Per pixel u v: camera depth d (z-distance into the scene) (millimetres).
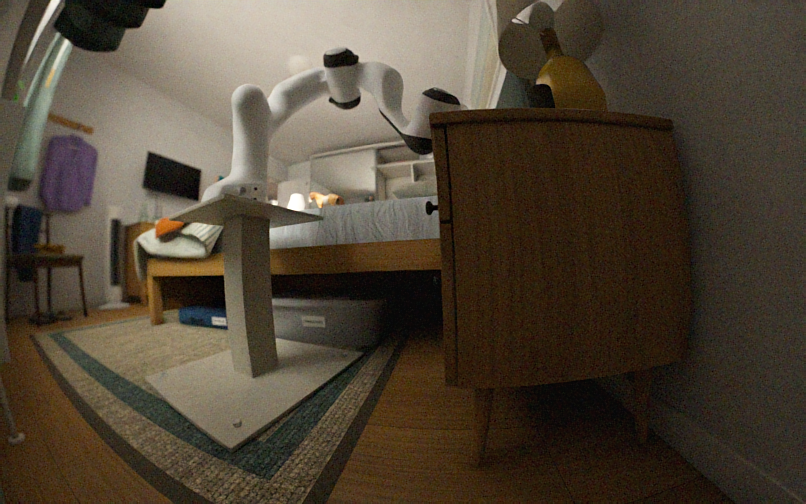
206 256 866
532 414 399
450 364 281
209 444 292
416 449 341
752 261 143
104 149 1288
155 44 1196
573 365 255
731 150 154
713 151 181
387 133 3615
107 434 222
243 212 530
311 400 482
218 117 2529
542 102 288
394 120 640
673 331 230
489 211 276
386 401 496
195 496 187
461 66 2184
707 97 168
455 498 238
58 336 528
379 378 604
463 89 2573
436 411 450
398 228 788
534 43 444
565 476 239
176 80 1697
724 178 172
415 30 1718
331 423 404
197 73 1717
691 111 199
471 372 275
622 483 196
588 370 251
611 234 251
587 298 254
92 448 178
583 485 216
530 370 263
